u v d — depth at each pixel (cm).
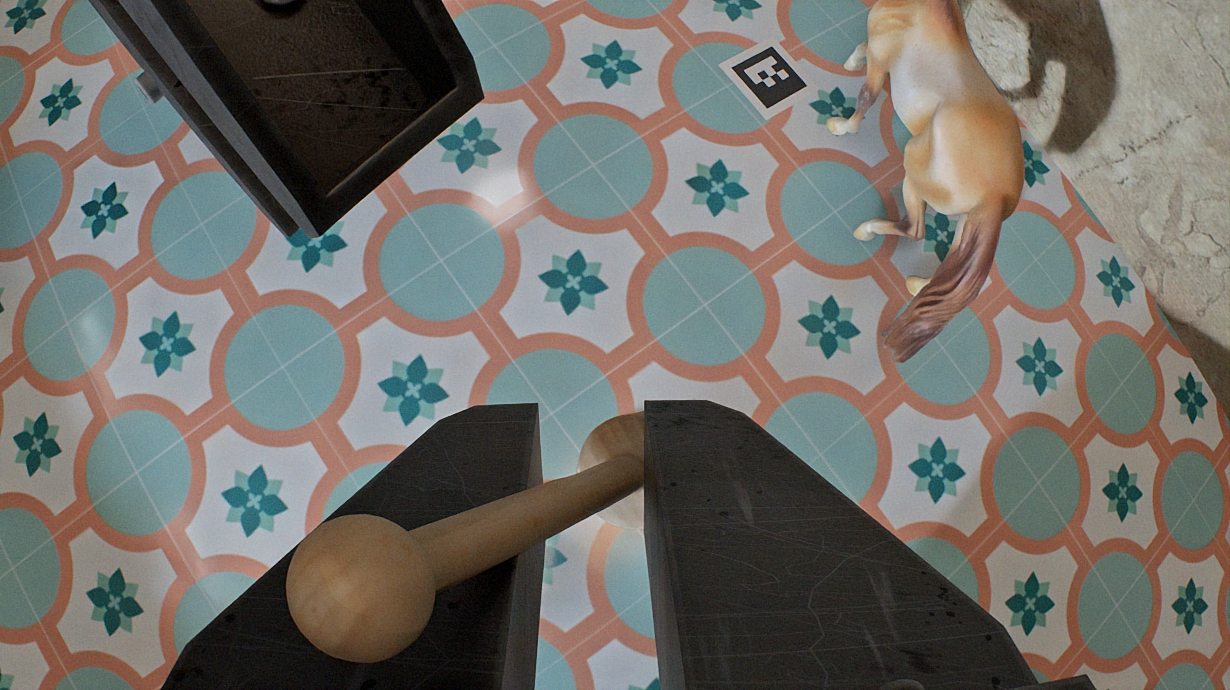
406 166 41.2
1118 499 40.5
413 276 39.6
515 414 11.9
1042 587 38.6
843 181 43.8
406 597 5.7
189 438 36.1
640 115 43.5
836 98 45.4
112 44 41.6
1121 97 38.5
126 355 36.8
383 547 5.7
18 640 32.0
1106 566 39.3
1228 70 31.3
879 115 45.4
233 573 34.6
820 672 6.7
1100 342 43.1
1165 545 40.0
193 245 38.8
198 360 37.2
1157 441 41.8
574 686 35.1
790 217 42.8
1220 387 42.5
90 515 34.3
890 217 43.5
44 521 33.9
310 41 8.3
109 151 39.7
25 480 34.2
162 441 35.9
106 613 33.1
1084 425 41.5
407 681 6.7
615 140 42.9
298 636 7.2
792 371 40.4
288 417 37.0
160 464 35.6
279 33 8.1
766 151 43.8
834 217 43.1
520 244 40.7
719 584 8.0
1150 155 38.9
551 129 42.7
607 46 44.6
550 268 40.5
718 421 11.6
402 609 5.6
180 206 39.3
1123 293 44.3
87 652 32.4
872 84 39.2
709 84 44.6
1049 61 41.8
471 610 7.7
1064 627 38.1
